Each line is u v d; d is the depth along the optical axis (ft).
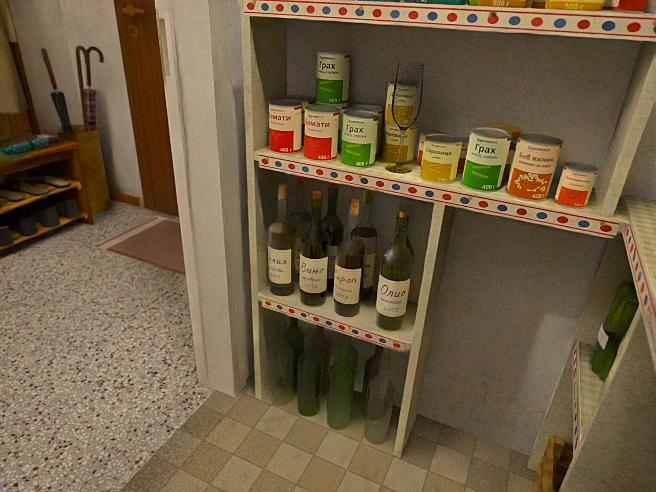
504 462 4.221
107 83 8.099
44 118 8.042
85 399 4.652
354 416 4.617
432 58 3.265
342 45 3.501
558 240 3.399
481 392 4.241
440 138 3.055
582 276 3.429
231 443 4.268
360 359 4.718
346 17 2.827
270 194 3.928
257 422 4.496
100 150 8.392
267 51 3.393
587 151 3.085
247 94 3.357
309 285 3.870
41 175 7.603
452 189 2.984
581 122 3.032
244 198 4.126
